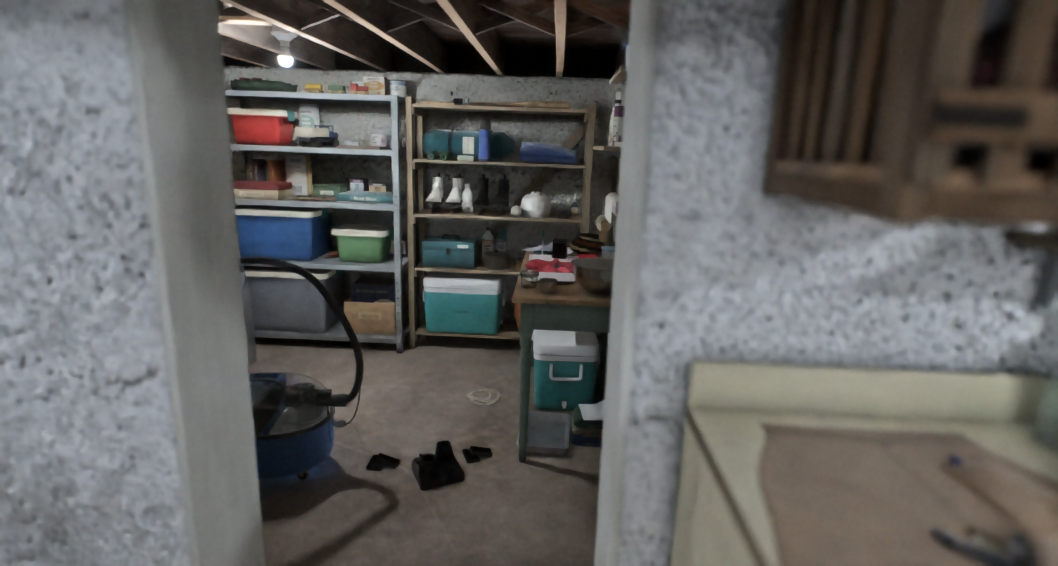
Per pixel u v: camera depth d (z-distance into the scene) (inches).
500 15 97.27
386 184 153.68
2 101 40.51
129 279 43.39
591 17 96.88
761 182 40.23
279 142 140.81
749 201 40.58
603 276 90.84
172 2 42.24
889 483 33.16
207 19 46.49
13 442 46.66
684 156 39.87
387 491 89.39
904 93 23.79
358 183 151.41
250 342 135.85
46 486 47.38
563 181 155.13
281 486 89.62
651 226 41.17
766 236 41.03
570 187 155.42
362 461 97.45
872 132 30.00
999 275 41.12
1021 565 26.06
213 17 47.28
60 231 42.60
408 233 144.41
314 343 152.50
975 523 29.88
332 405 91.88
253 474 56.92
